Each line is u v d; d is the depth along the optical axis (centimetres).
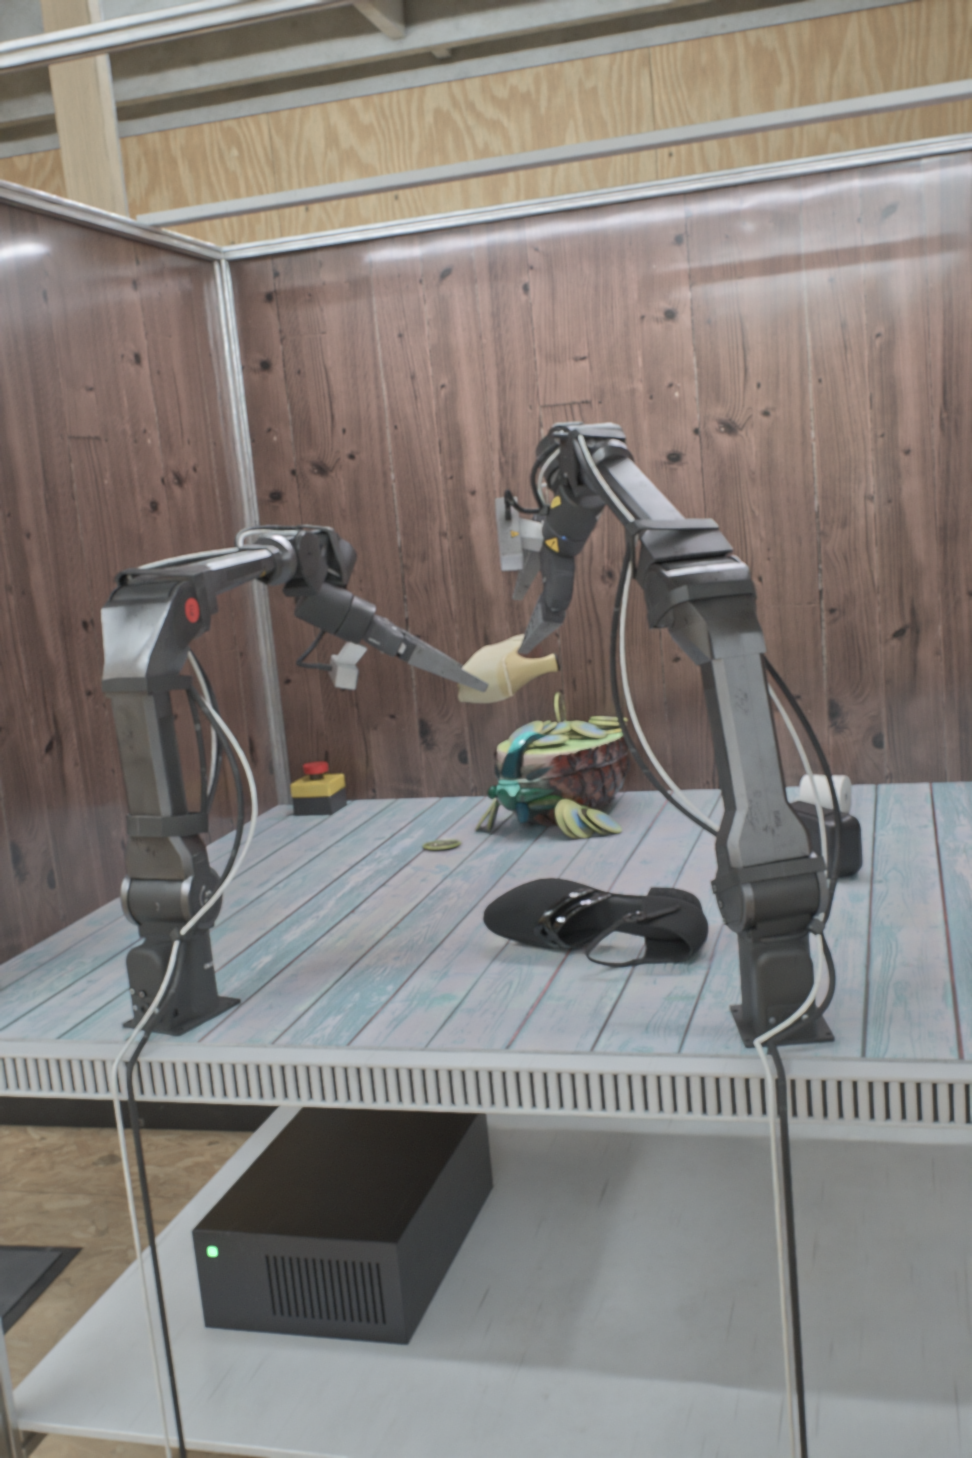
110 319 195.0
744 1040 122.7
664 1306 167.4
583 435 146.1
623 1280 173.6
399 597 229.4
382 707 233.9
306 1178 179.8
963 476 202.7
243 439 229.4
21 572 172.8
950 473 203.1
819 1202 187.5
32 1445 159.6
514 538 159.1
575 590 221.3
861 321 202.5
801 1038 121.9
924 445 203.4
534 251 213.1
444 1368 159.5
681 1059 121.8
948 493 203.7
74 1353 169.2
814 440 207.3
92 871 185.0
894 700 211.3
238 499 230.7
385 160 442.2
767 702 124.7
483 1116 196.3
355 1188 176.0
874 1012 127.3
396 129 439.6
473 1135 191.6
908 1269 170.2
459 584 226.2
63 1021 144.8
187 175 458.6
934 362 200.9
